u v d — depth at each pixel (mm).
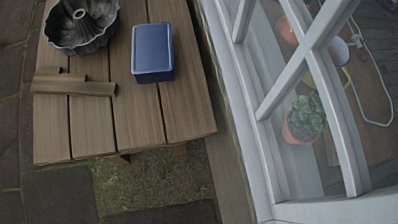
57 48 662
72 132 689
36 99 716
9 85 1588
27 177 1396
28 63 1648
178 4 835
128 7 828
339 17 261
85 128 694
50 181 1400
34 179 1396
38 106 709
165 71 679
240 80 696
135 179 1434
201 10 792
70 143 686
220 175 1117
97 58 763
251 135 672
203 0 806
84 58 762
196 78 749
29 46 1696
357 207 257
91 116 705
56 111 706
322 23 282
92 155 675
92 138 686
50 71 720
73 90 702
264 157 615
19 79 1606
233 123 680
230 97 702
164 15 818
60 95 722
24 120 1512
